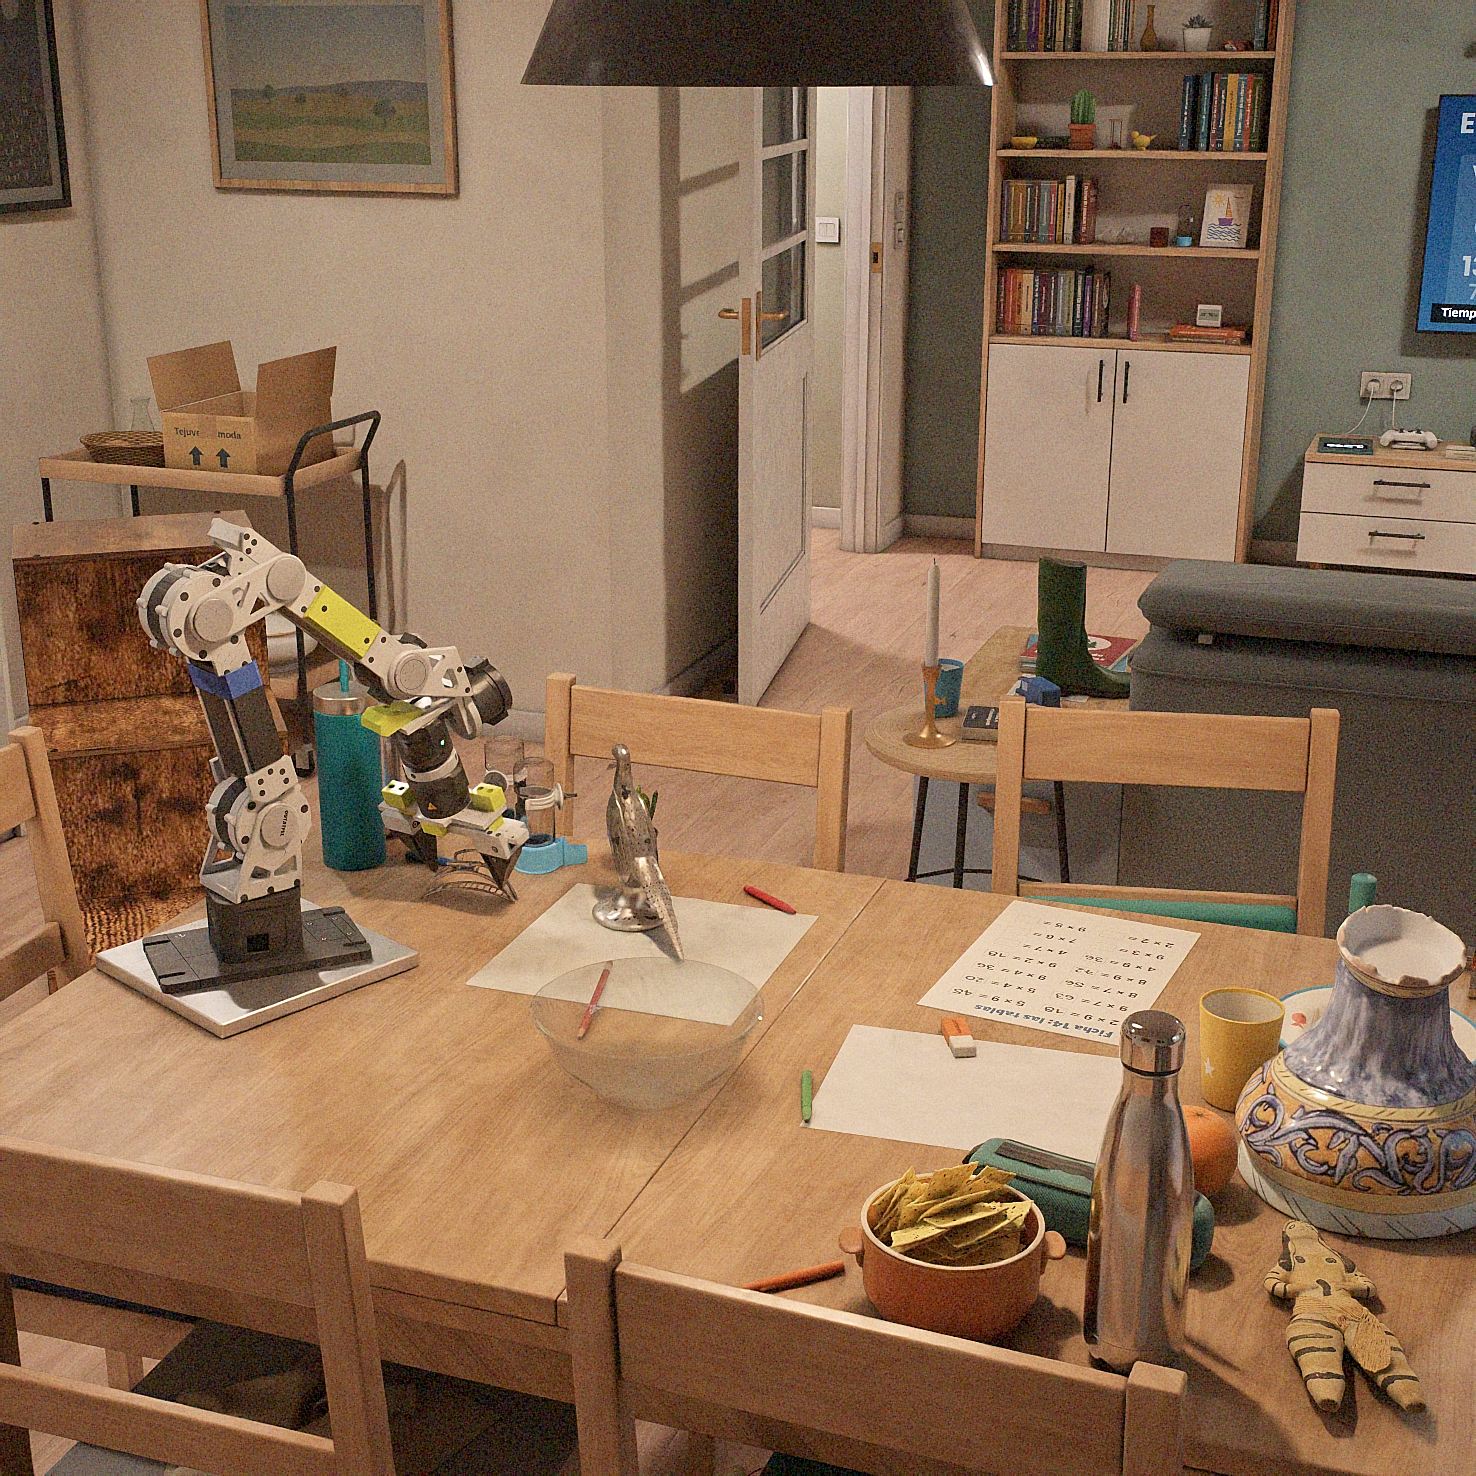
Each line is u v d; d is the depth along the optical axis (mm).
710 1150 1774
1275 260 6818
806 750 2498
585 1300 1358
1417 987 1617
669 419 5287
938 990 2076
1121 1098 1425
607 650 5099
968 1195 1508
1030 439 6966
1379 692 3404
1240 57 6395
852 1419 1316
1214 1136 1666
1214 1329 1525
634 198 4927
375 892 2323
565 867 2395
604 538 5012
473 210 4881
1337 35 6558
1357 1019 1658
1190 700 3517
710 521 5649
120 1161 1480
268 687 3780
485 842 2217
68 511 5265
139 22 5041
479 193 4863
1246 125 6527
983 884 3968
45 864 2429
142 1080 1896
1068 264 7033
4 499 5033
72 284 5186
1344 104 6609
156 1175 1464
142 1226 1486
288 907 2081
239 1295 1739
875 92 6766
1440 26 6450
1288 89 6627
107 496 5407
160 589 1959
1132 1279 1436
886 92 6762
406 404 5093
